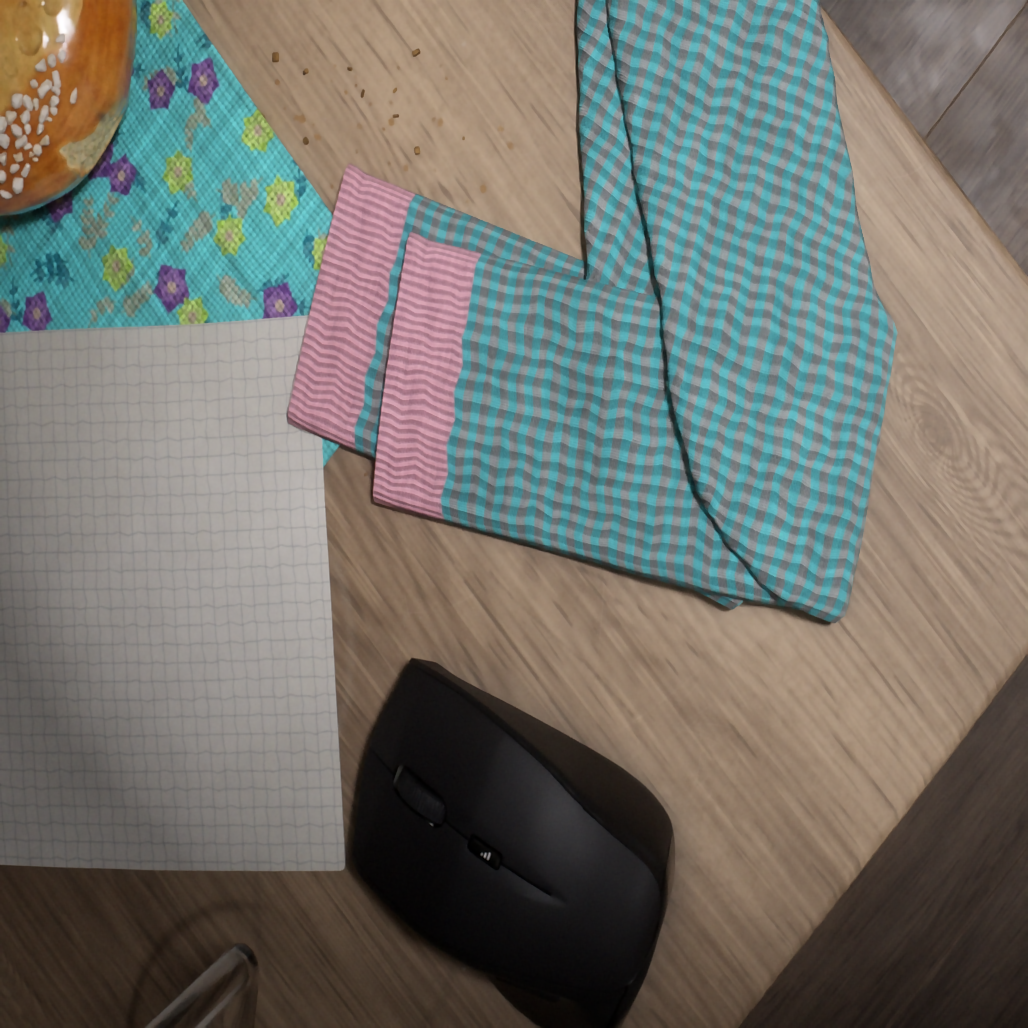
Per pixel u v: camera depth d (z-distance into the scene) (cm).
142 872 59.2
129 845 59.1
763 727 59.5
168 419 59.7
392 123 60.6
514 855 55.1
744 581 58.4
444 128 60.6
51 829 59.2
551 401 59.0
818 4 60.2
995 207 148.6
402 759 56.9
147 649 59.3
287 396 59.7
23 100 55.9
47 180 57.2
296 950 59.1
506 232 60.1
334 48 60.8
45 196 57.7
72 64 56.5
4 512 59.5
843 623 59.6
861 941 145.2
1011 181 148.7
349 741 59.5
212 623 59.3
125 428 59.7
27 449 59.7
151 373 59.8
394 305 59.5
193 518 59.5
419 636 59.7
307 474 59.6
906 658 59.6
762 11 59.7
